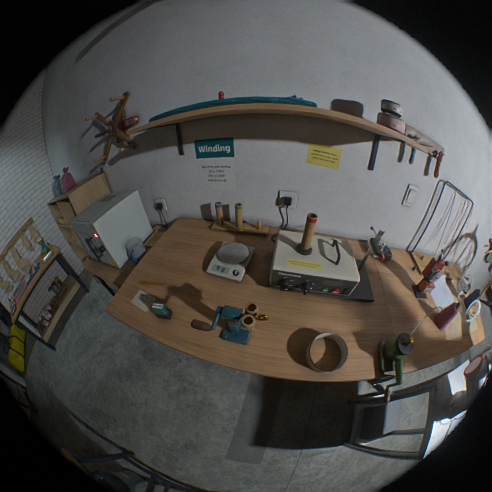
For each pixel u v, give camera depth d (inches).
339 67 11.33
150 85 18.05
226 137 25.19
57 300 46.26
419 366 11.03
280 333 19.20
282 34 9.00
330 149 22.16
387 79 8.85
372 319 18.81
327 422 26.72
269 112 17.94
